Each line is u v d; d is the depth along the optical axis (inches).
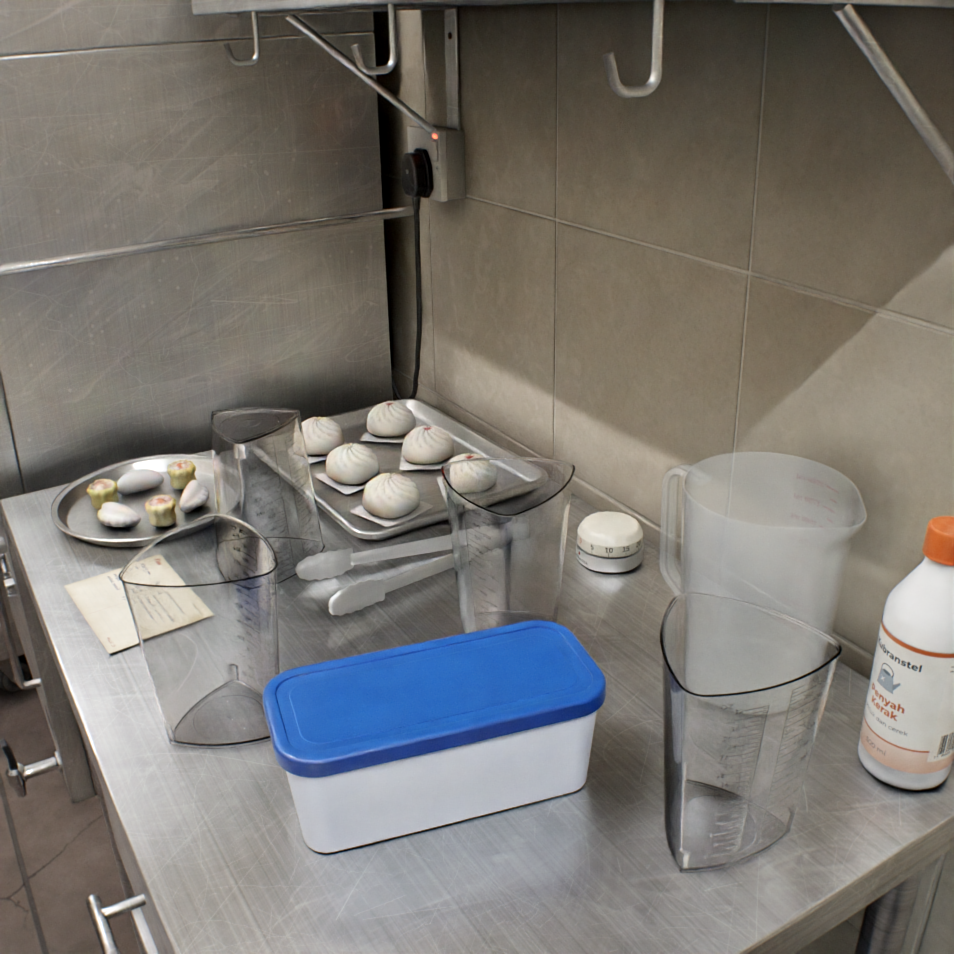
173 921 25.47
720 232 36.35
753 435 37.31
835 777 29.81
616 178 40.65
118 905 31.18
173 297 51.56
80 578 41.48
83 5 44.51
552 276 46.16
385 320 58.41
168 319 51.82
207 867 27.17
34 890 68.42
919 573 27.52
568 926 25.19
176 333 52.30
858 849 27.16
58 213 47.20
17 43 43.66
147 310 51.09
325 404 58.30
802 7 30.77
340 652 36.42
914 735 28.21
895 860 27.08
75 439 51.43
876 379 31.85
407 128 51.67
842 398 33.25
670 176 37.90
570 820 28.61
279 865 27.24
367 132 53.84
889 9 28.15
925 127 22.39
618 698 33.66
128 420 52.57
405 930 25.19
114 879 69.47
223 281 52.64
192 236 50.43
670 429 41.43
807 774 29.99
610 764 30.72
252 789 30.00
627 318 42.18
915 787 28.93
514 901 25.98
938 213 28.49
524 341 49.49
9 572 56.44
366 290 57.12
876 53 20.78
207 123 49.35
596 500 47.26
